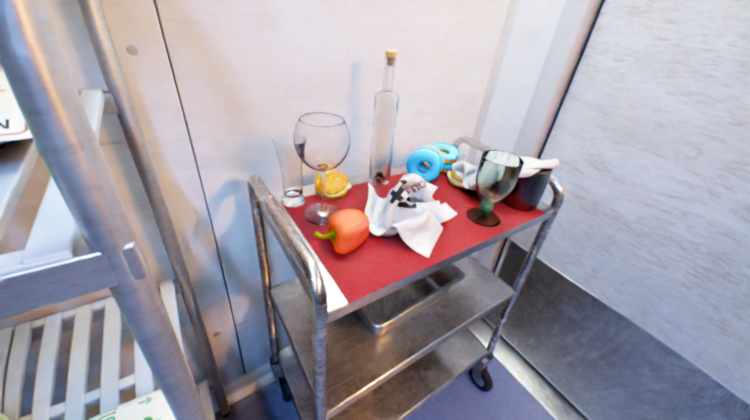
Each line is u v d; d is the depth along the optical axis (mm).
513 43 1010
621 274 948
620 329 985
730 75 677
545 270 1150
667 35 750
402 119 957
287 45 678
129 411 456
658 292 881
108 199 209
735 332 758
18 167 292
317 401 598
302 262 471
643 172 848
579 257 1040
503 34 1019
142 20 539
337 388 696
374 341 796
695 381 848
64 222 234
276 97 717
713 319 792
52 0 472
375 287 536
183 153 668
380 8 754
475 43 975
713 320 793
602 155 918
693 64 724
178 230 742
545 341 1223
